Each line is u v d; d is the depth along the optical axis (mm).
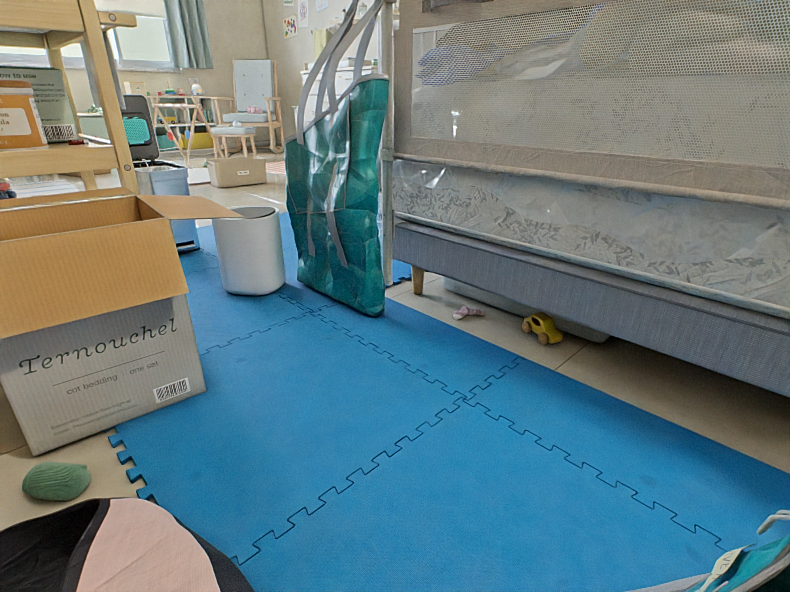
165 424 899
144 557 516
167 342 907
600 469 792
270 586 601
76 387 824
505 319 1349
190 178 3552
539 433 876
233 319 1324
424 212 1285
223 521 694
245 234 1372
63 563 557
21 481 778
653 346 922
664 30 721
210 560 529
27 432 797
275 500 730
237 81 5222
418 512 709
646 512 710
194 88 5083
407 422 906
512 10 885
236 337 1225
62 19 989
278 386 1018
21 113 1081
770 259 743
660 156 775
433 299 1482
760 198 688
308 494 741
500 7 901
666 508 718
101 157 1116
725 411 954
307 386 1018
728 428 905
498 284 1164
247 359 1122
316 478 772
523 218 1057
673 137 753
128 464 814
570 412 935
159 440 857
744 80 666
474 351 1159
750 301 779
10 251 696
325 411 937
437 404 959
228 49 5415
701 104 712
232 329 1267
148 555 520
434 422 906
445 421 908
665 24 718
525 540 665
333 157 1201
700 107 714
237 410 939
